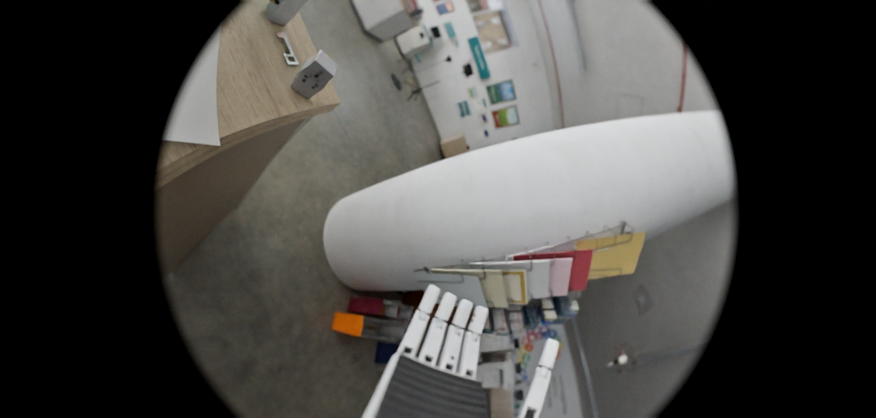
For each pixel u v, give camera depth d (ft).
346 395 2.300
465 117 16.636
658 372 3.366
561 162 2.109
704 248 2.450
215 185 0.501
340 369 2.545
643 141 1.641
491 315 4.665
